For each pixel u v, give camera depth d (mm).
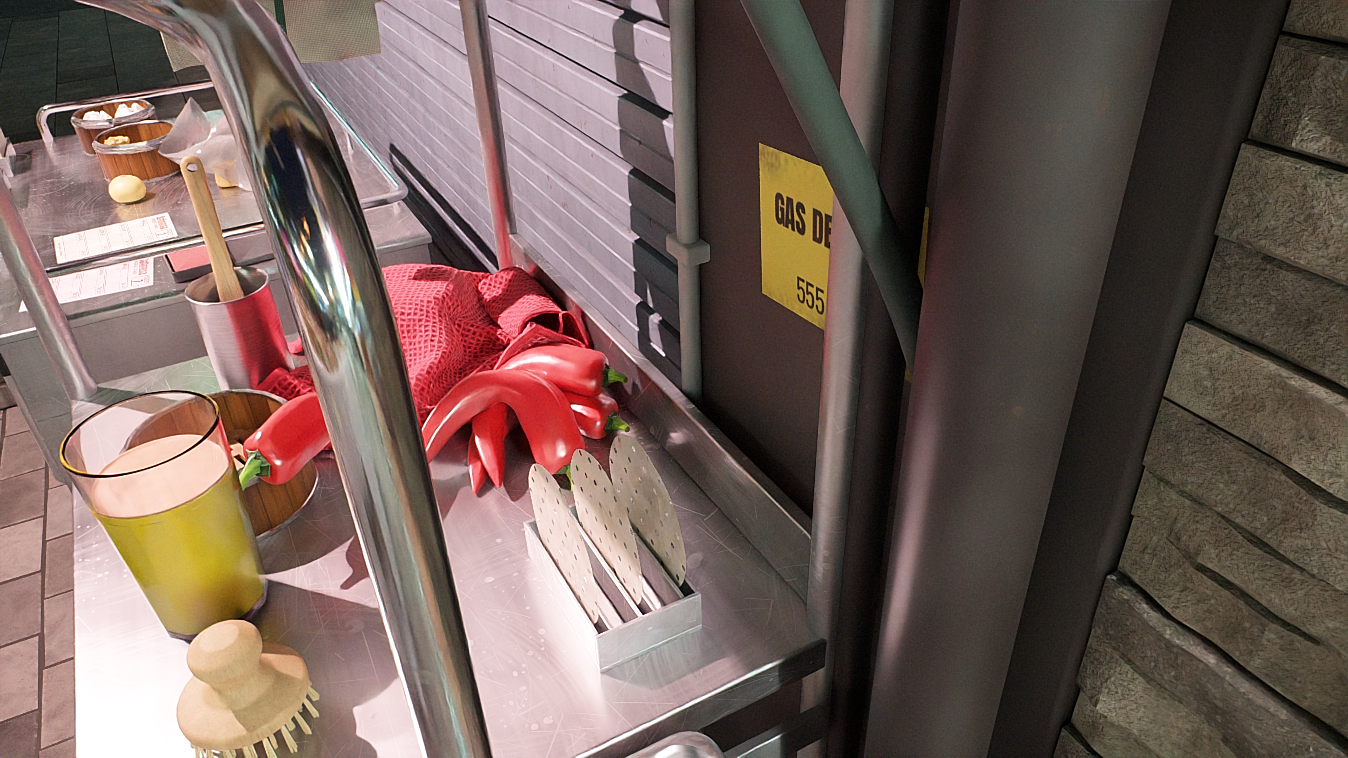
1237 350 333
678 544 583
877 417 497
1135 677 419
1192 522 374
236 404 758
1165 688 409
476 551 677
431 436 732
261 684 533
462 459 768
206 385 877
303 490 718
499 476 721
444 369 850
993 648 431
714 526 690
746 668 581
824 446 520
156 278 1209
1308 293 308
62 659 1815
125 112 1637
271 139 180
